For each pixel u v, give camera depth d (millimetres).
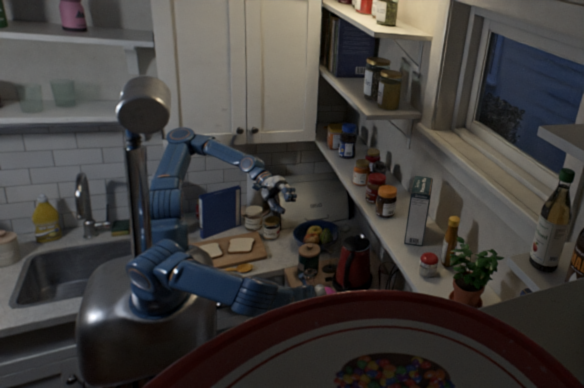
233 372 180
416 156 1953
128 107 1270
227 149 1866
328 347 196
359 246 2058
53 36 1781
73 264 2135
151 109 1296
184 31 1882
